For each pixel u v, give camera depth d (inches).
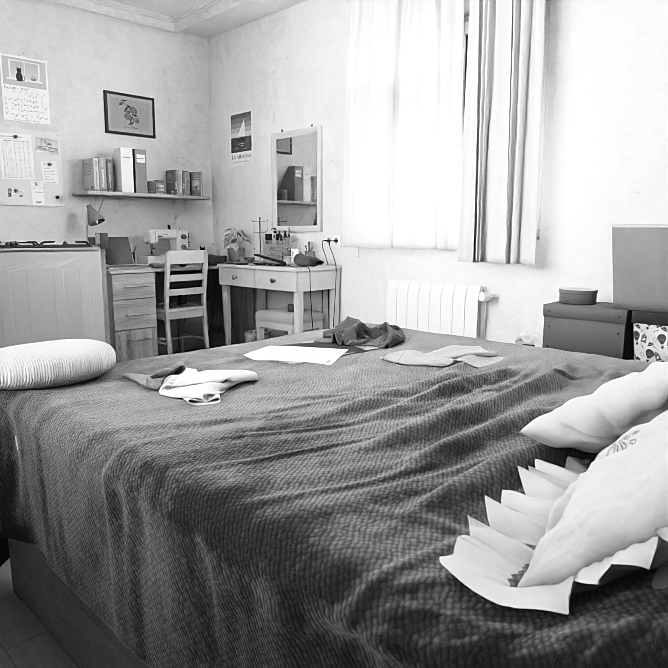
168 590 36.94
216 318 200.98
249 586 30.36
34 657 53.81
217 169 194.25
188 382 55.87
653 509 22.72
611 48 107.30
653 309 92.25
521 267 124.86
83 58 162.61
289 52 165.00
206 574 33.77
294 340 84.06
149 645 40.11
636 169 106.96
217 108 190.55
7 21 147.82
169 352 164.92
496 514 30.42
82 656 51.14
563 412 37.42
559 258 118.95
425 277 142.18
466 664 21.48
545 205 119.65
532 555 27.57
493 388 57.74
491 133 116.38
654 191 105.32
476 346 79.00
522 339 112.04
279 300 180.25
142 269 157.78
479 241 121.82
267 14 168.55
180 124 186.54
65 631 53.45
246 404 52.81
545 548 26.10
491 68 115.80
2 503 56.17
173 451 41.29
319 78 158.32
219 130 191.14
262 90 174.60
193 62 187.18
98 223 165.67
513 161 114.70
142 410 50.77
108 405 51.95
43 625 57.90
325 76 156.75
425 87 130.37
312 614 27.15
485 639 21.96
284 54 166.46
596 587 24.36
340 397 54.84
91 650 49.39
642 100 104.82
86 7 159.29
